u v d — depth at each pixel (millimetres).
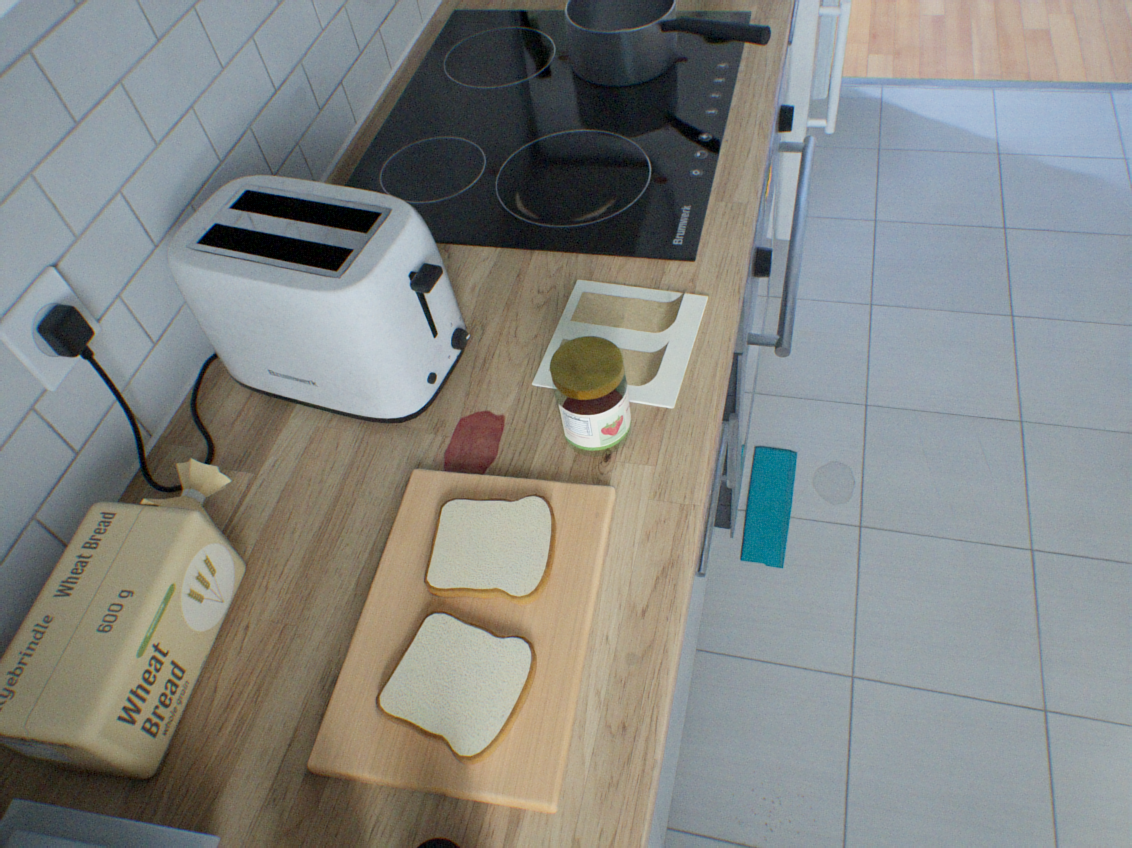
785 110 1357
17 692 672
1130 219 2289
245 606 821
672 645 749
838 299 2230
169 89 927
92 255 852
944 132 2603
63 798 727
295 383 928
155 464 943
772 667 1655
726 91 1249
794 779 1527
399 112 1313
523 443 903
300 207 901
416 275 838
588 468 874
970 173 2475
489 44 1409
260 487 907
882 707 1586
